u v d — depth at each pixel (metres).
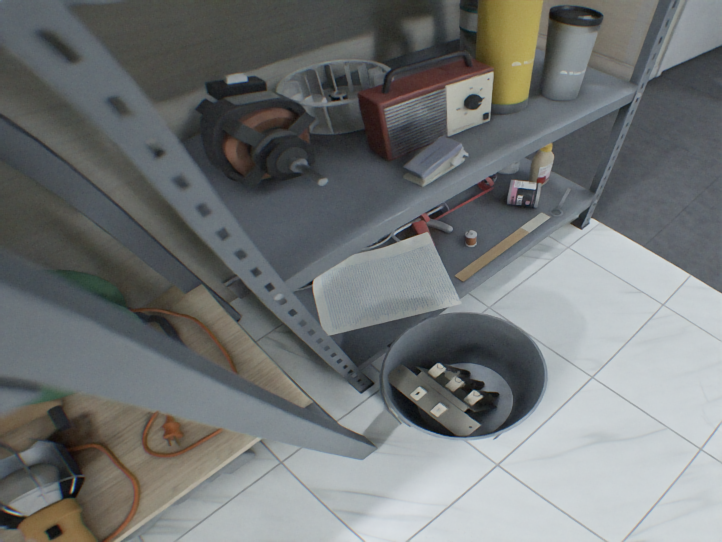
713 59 2.069
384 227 0.524
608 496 0.777
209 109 0.446
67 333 0.159
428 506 0.751
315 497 0.744
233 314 0.930
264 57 0.617
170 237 0.737
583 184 1.317
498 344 0.809
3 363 0.148
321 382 0.892
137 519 0.533
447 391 0.658
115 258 0.673
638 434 0.858
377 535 0.710
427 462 0.805
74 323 0.159
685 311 1.052
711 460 0.824
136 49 0.484
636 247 1.171
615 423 0.872
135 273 0.727
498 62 0.575
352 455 0.698
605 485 0.791
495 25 0.519
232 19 0.537
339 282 0.890
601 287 1.083
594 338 0.995
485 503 0.761
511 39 0.537
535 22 0.526
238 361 0.701
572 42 0.590
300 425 0.434
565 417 0.877
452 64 0.559
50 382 0.169
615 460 0.823
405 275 0.910
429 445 0.826
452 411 0.644
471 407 0.653
